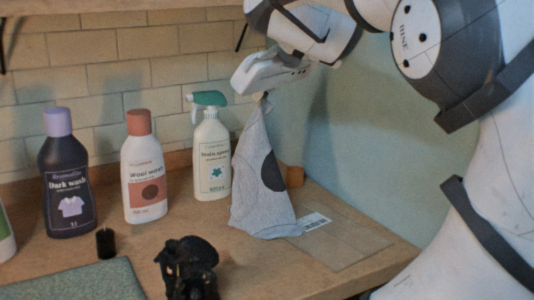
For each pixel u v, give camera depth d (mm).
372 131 1119
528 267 438
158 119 1339
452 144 941
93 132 1265
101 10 931
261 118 1044
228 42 1370
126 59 1249
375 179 1138
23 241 1069
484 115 435
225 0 1043
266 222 1099
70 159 1026
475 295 478
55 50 1164
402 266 1023
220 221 1146
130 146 1075
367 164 1152
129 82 1270
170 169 1393
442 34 392
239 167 1066
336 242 1063
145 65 1277
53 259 1010
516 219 423
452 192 472
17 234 1094
